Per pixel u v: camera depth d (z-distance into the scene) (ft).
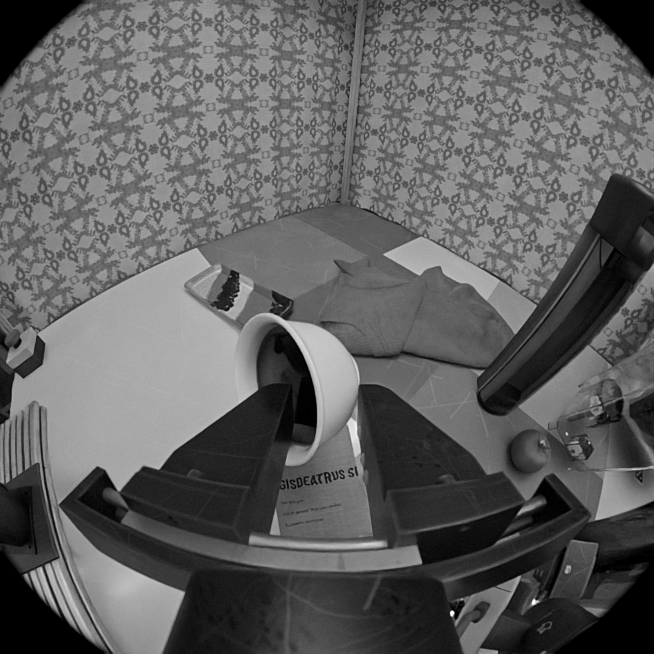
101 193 1.003
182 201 1.502
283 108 1.540
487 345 1.152
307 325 0.398
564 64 0.522
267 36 0.985
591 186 0.862
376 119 1.816
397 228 2.213
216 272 1.502
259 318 0.391
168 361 1.017
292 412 0.391
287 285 1.470
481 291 1.591
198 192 1.518
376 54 1.361
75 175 0.814
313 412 0.371
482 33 0.737
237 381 0.467
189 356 1.052
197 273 1.521
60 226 0.884
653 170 0.442
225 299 1.321
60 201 0.807
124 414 0.790
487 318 1.335
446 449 0.227
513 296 1.595
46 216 0.778
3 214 0.512
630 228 0.280
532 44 0.576
